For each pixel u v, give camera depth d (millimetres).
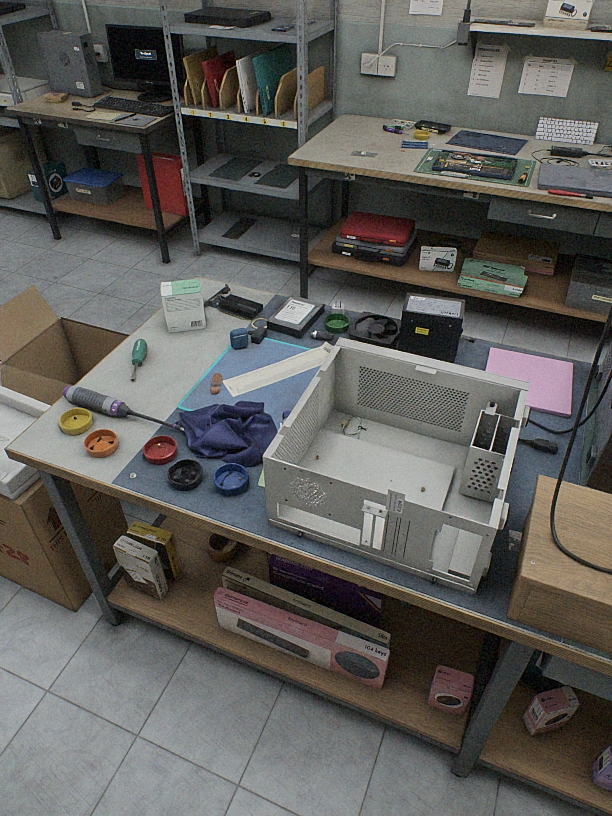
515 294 2723
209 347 1545
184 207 3454
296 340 1562
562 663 1007
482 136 2816
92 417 1348
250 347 1535
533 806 1451
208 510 1147
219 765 1521
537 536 943
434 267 2908
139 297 3207
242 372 1459
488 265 2902
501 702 1183
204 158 3607
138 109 3121
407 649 1570
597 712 1450
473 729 1302
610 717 1442
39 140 3927
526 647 1033
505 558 1063
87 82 3294
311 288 3267
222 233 3505
